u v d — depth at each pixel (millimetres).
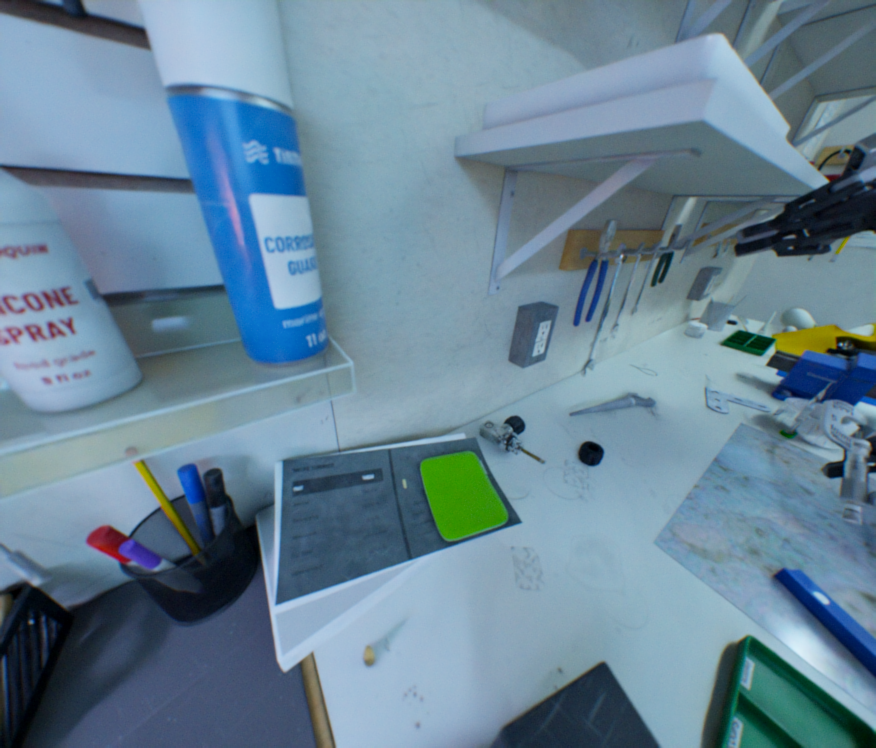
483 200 387
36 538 262
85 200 187
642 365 867
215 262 238
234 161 160
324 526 350
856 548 399
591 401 687
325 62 239
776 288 1531
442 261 390
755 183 424
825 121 1181
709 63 175
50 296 150
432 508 385
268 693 256
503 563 362
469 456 458
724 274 1305
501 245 435
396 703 257
